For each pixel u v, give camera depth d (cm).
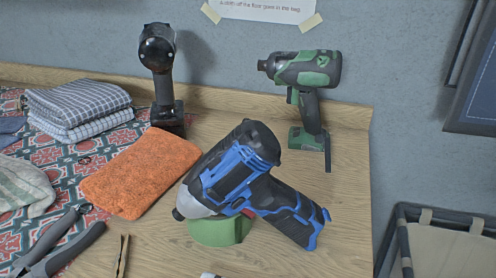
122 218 47.3
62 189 52.3
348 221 46.9
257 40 67.7
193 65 74.9
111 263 40.9
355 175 55.6
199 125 69.4
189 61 74.6
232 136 34.8
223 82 74.9
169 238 44.3
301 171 56.4
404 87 64.3
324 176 55.3
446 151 68.6
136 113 73.6
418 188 75.1
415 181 74.4
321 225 39.7
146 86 77.8
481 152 66.5
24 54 87.5
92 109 61.9
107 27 76.0
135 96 80.3
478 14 43.6
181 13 69.2
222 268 40.4
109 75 79.3
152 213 48.1
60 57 84.5
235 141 34.1
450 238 74.0
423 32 58.3
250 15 65.2
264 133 35.1
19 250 42.2
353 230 45.6
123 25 74.5
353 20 60.6
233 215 41.2
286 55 54.6
